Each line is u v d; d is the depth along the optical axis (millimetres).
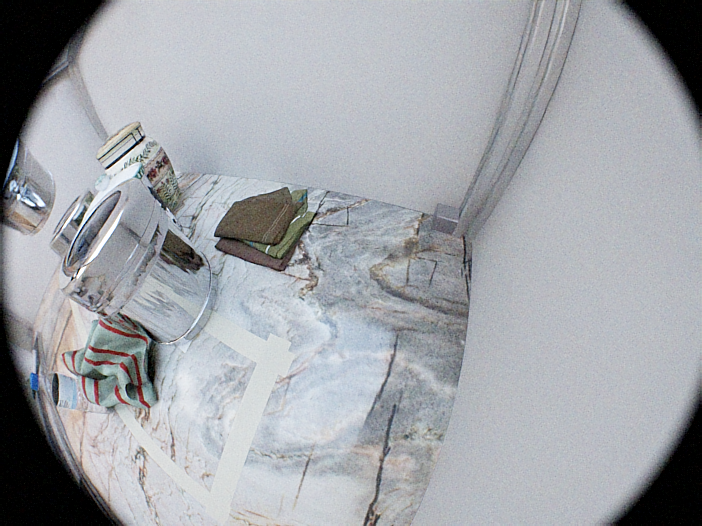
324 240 336
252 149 361
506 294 184
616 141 54
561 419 61
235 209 339
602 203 73
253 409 194
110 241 98
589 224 85
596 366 55
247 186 421
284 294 283
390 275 303
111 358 149
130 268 124
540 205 150
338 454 172
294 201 368
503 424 107
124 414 135
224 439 165
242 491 126
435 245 334
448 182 304
